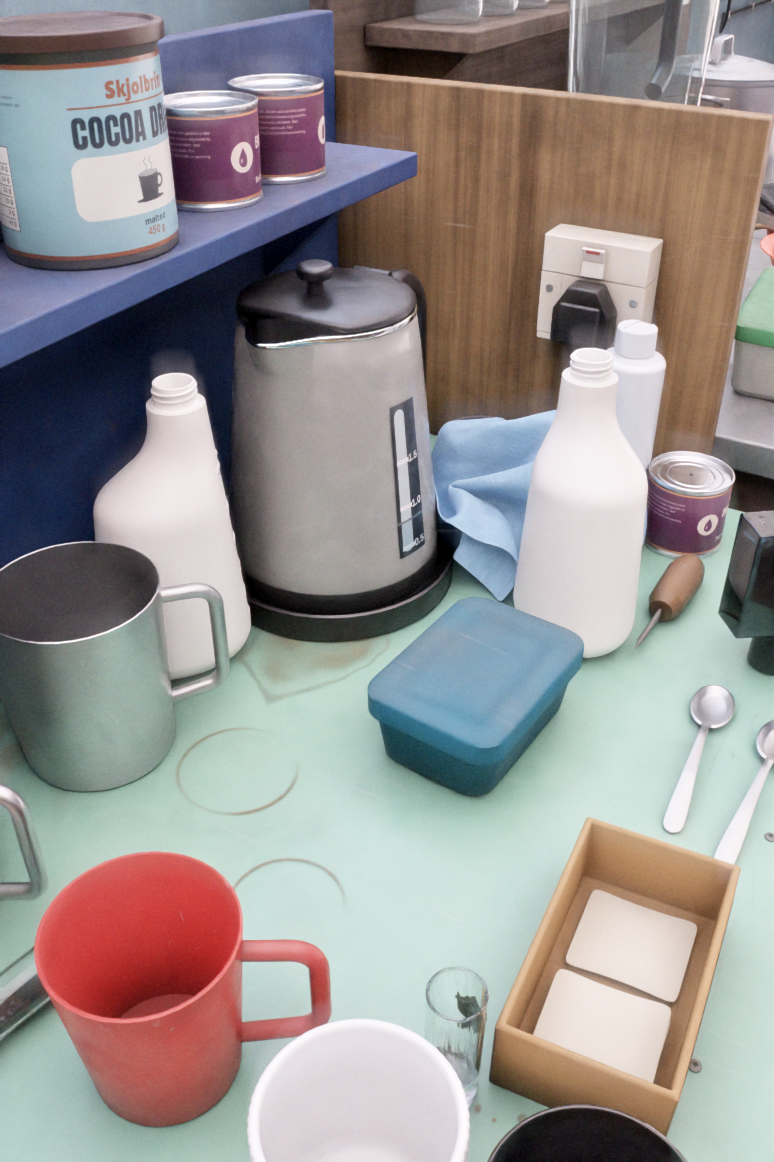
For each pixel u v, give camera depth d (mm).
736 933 531
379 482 689
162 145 558
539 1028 472
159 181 561
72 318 525
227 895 440
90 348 698
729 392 961
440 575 758
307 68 823
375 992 503
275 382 650
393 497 701
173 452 620
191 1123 448
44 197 536
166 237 579
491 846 579
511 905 546
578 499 648
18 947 521
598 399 648
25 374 653
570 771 627
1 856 570
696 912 536
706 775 624
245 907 544
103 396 723
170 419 609
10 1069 467
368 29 915
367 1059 382
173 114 624
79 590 639
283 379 647
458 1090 350
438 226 892
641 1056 460
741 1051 476
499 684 613
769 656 692
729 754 639
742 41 2627
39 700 568
